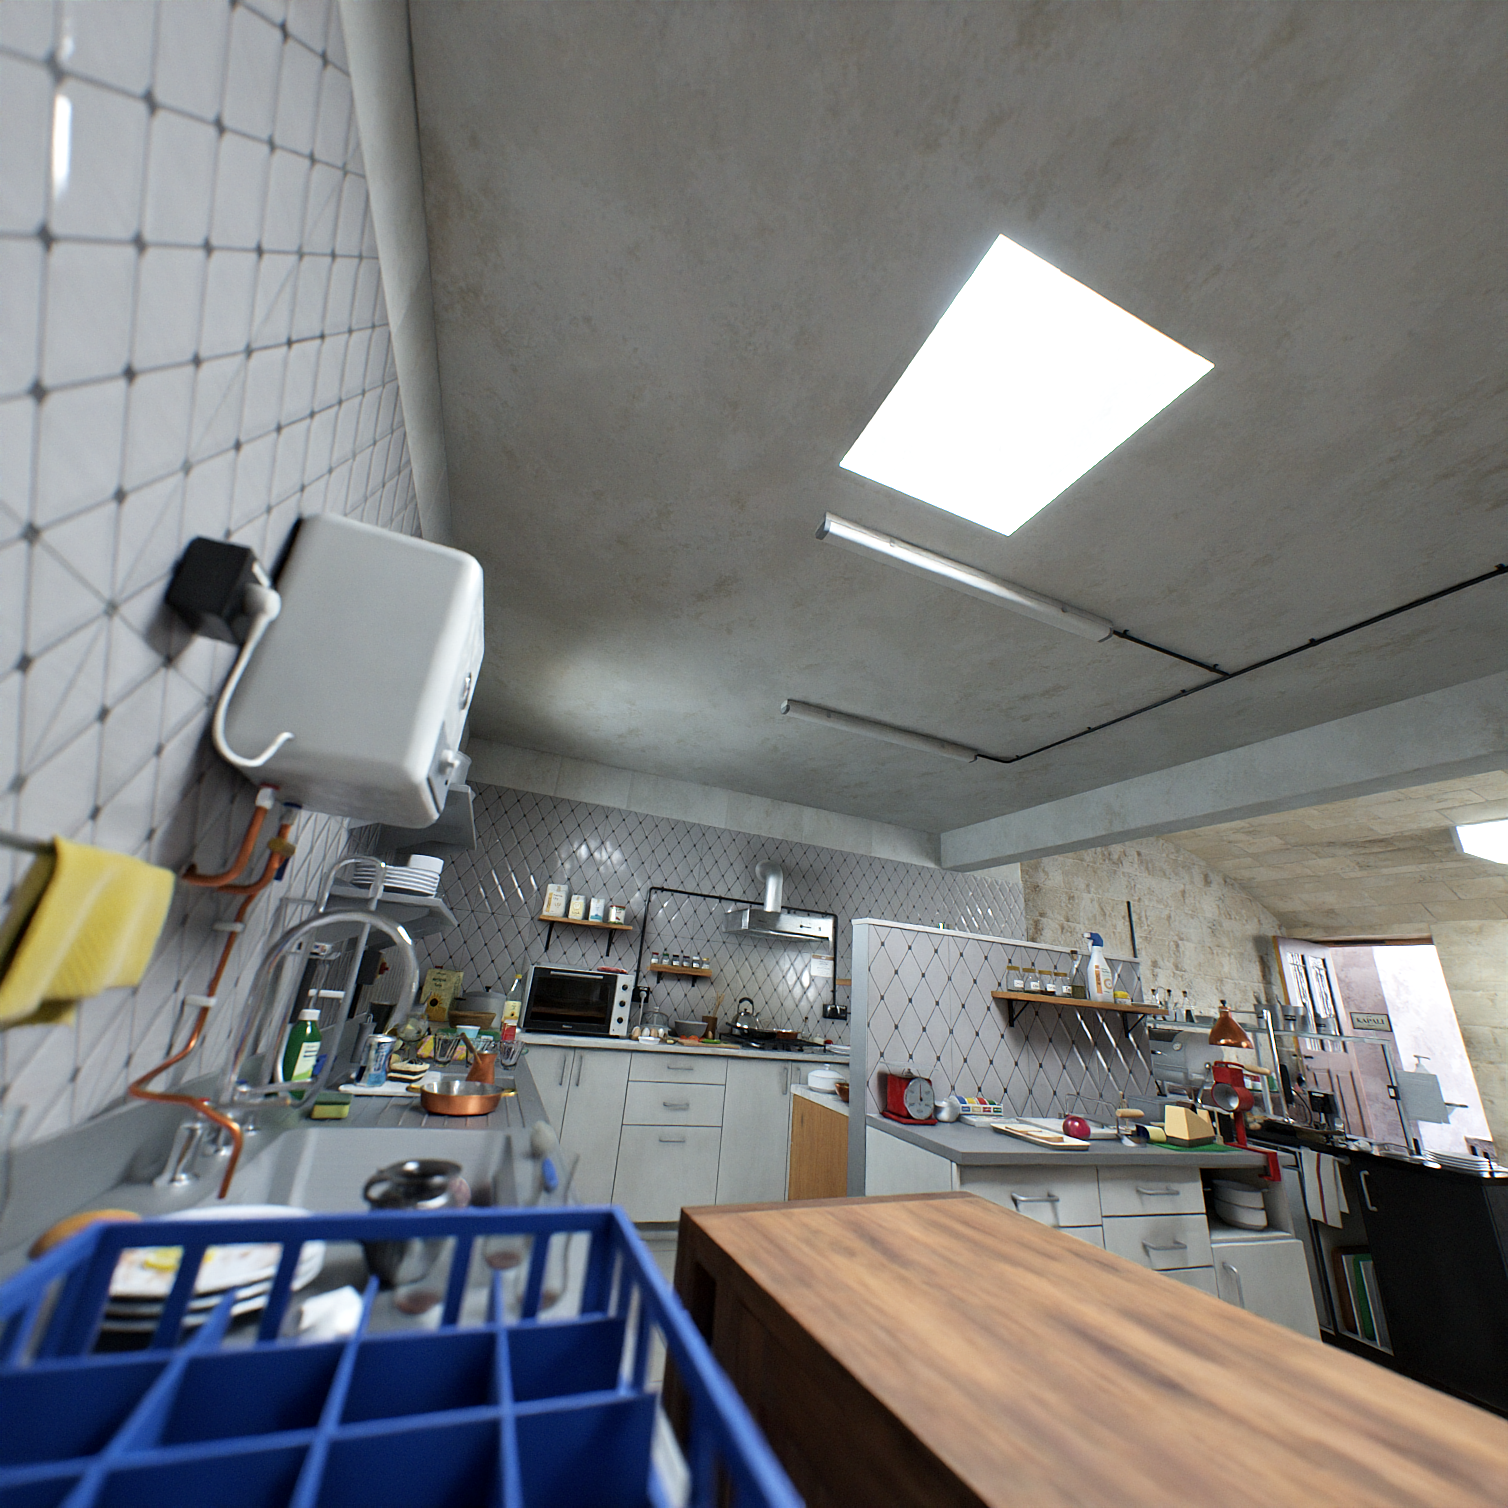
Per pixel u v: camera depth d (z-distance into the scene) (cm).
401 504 142.2
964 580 199.8
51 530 50.5
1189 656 238.3
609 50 97.1
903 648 251.9
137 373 55.9
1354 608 203.5
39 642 51.8
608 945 388.0
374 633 90.5
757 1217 100.1
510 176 113.8
